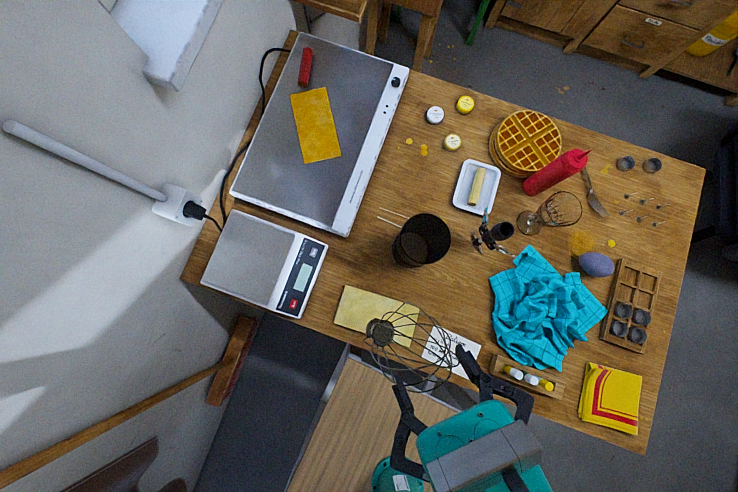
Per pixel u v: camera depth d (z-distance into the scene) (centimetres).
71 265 47.6
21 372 45.9
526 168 76.5
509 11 167.1
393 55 179.4
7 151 35.3
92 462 68.6
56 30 35.8
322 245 74.5
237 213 73.3
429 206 79.0
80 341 54.2
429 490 70.6
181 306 81.5
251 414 151.4
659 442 150.7
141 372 74.6
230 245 71.2
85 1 37.5
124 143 49.1
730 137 135.3
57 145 38.2
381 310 74.2
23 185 37.9
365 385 73.7
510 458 22.7
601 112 175.1
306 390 153.1
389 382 73.8
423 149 81.0
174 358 87.3
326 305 75.4
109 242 52.9
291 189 74.8
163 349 80.3
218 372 116.6
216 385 115.9
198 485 146.8
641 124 174.2
